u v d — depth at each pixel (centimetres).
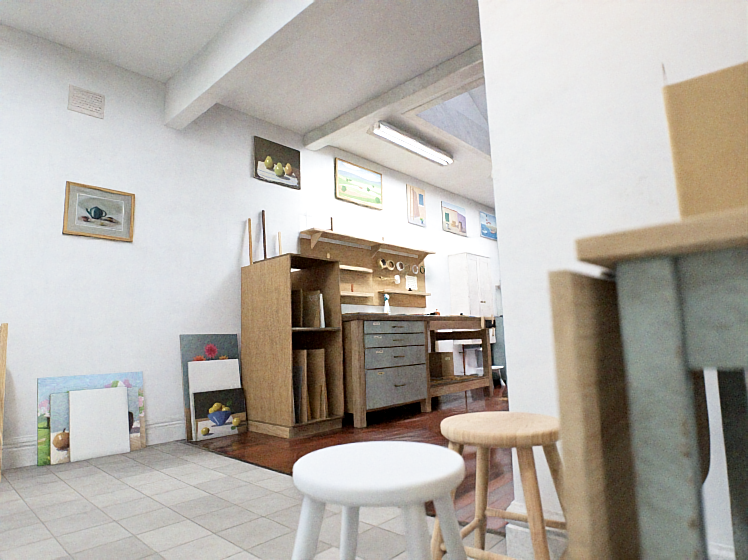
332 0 216.8
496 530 149.9
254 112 389.0
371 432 321.5
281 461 250.0
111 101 308.6
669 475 36.5
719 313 36.1
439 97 373.7
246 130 388.7
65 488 208.0
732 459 86.5
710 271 36.7
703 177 66.6
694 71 107.5
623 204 116.9
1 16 258.7
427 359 409.8
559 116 130.2
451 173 553.1
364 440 296.5
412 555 63.6
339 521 163.2
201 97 298.6
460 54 316.5
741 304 35.1
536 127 134.8
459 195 639.9
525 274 134.1
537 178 133.6
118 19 268.5
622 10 119.8
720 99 65.8
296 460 251.2
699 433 84.1
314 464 76.2
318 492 66.2
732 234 32.4
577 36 127.9
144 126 323.9
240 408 338.8
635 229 37.0
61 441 257.2
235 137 379.8
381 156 494.4
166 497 193.9
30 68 274.1
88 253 288.3
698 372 90.6
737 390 86.8
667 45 111.9
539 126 134.2
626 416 48.8
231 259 364.5
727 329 35.6
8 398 249.0
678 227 34.9
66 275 277.7
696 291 37.3
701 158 66.9
